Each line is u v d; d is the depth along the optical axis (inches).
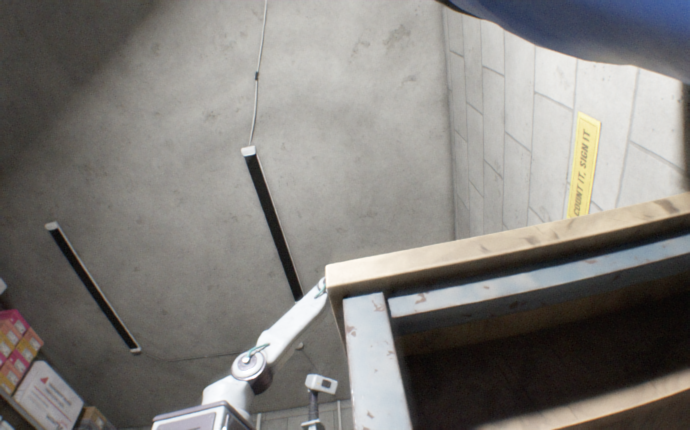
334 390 48.93
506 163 57.08
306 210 91.95
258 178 85.44
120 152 81.04
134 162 82.47
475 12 16.40
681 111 23.75
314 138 82.98
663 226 12.86
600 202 35.65
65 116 75.92
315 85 77.35
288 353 35.21
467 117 70.75
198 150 82.34
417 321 12.41
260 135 81.74
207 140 81.38
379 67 76.50
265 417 130.69
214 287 101.81
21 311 101.91
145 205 87.99
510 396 12.83
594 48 10.27
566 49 12.64
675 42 6.02
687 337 13.00
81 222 88.87
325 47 73.82
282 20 70.75
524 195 52.98
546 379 13.07
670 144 25.42
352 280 13.05
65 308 102.23
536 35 12.39
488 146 63.10
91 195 85.55
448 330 14.55
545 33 12.03
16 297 99.19
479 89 61.77
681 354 12.51
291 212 91.91
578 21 8.60
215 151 82.76
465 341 14.96
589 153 35.70
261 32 71.52
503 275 12.94
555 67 38.53
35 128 76.46
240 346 114.07
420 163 87.93
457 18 64.41
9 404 82.07
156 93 75.51
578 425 11.58
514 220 58.32
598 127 33.47
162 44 70.95
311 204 91.21
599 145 34.07
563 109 38.87
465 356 14.58
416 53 75.63
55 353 111.40
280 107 79.05
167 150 81.76
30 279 96.35
